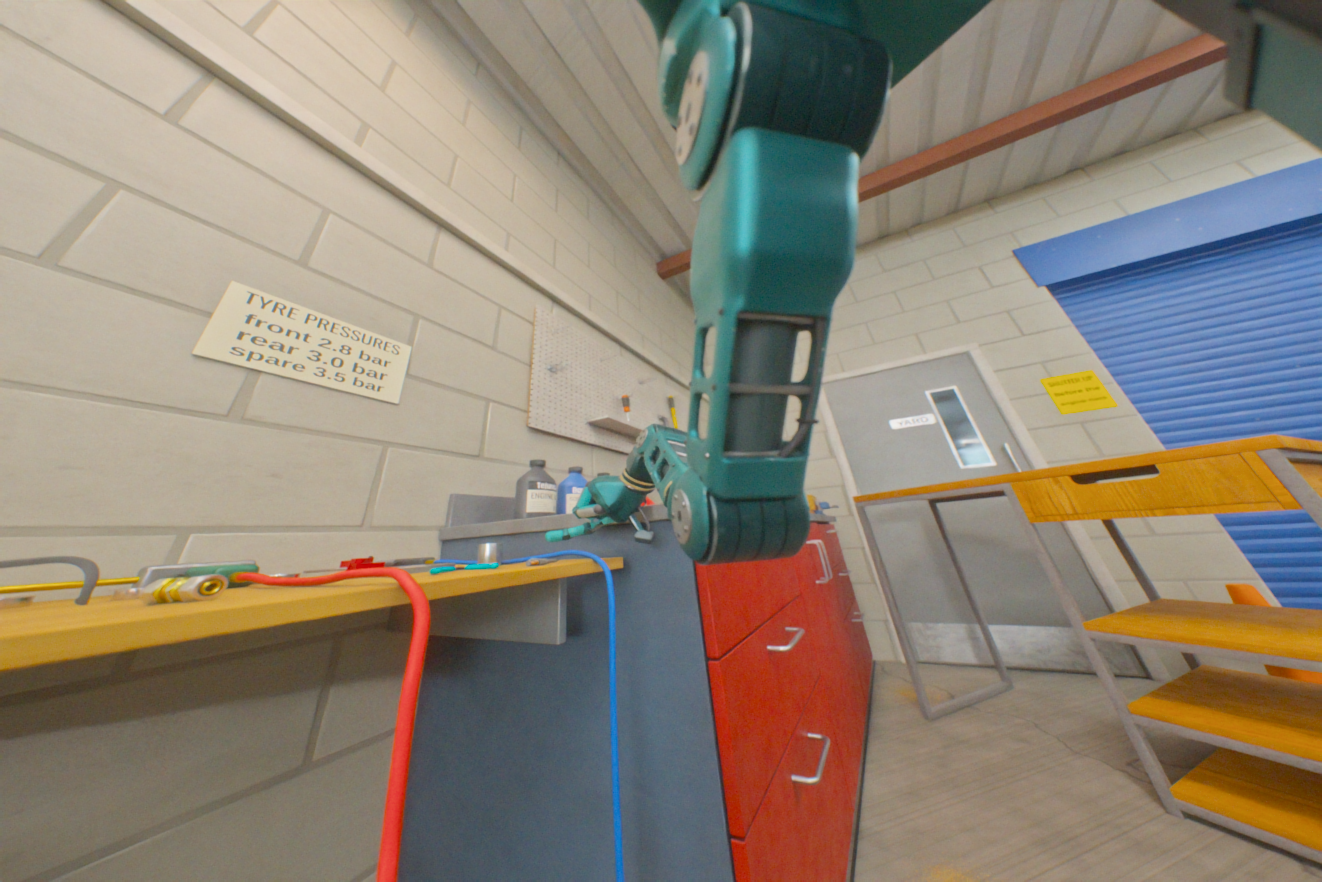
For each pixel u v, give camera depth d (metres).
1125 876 0.695
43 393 0.480
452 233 1.154
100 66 0.613
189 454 0.568
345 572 0.346
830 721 0.847
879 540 2.050
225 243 0.680
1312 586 1.451
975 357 2.131
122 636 0.201
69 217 0.540
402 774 0.252
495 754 0.600
